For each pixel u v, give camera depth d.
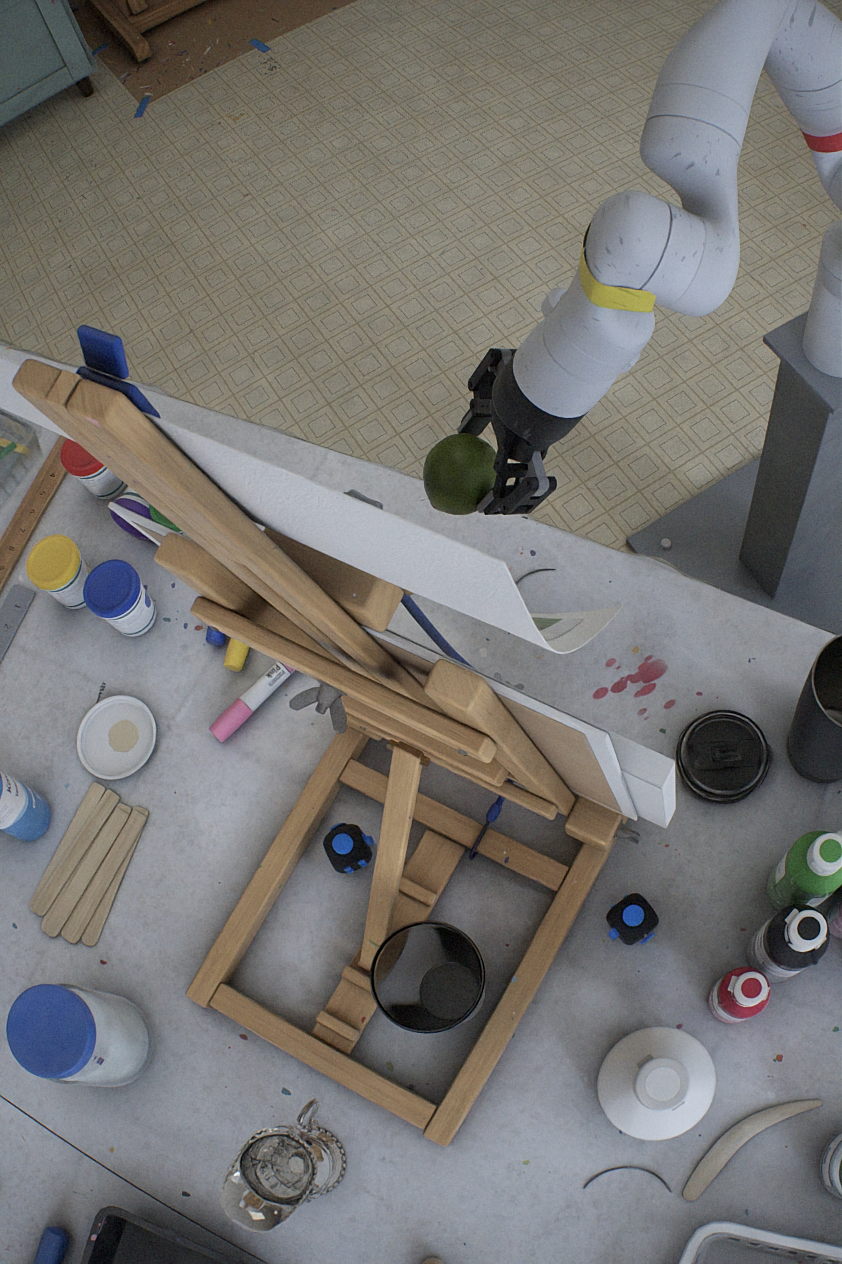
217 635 1.086
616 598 1.064
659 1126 0.687
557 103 2.378
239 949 0.955
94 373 0.322
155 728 1.069
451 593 0.357
